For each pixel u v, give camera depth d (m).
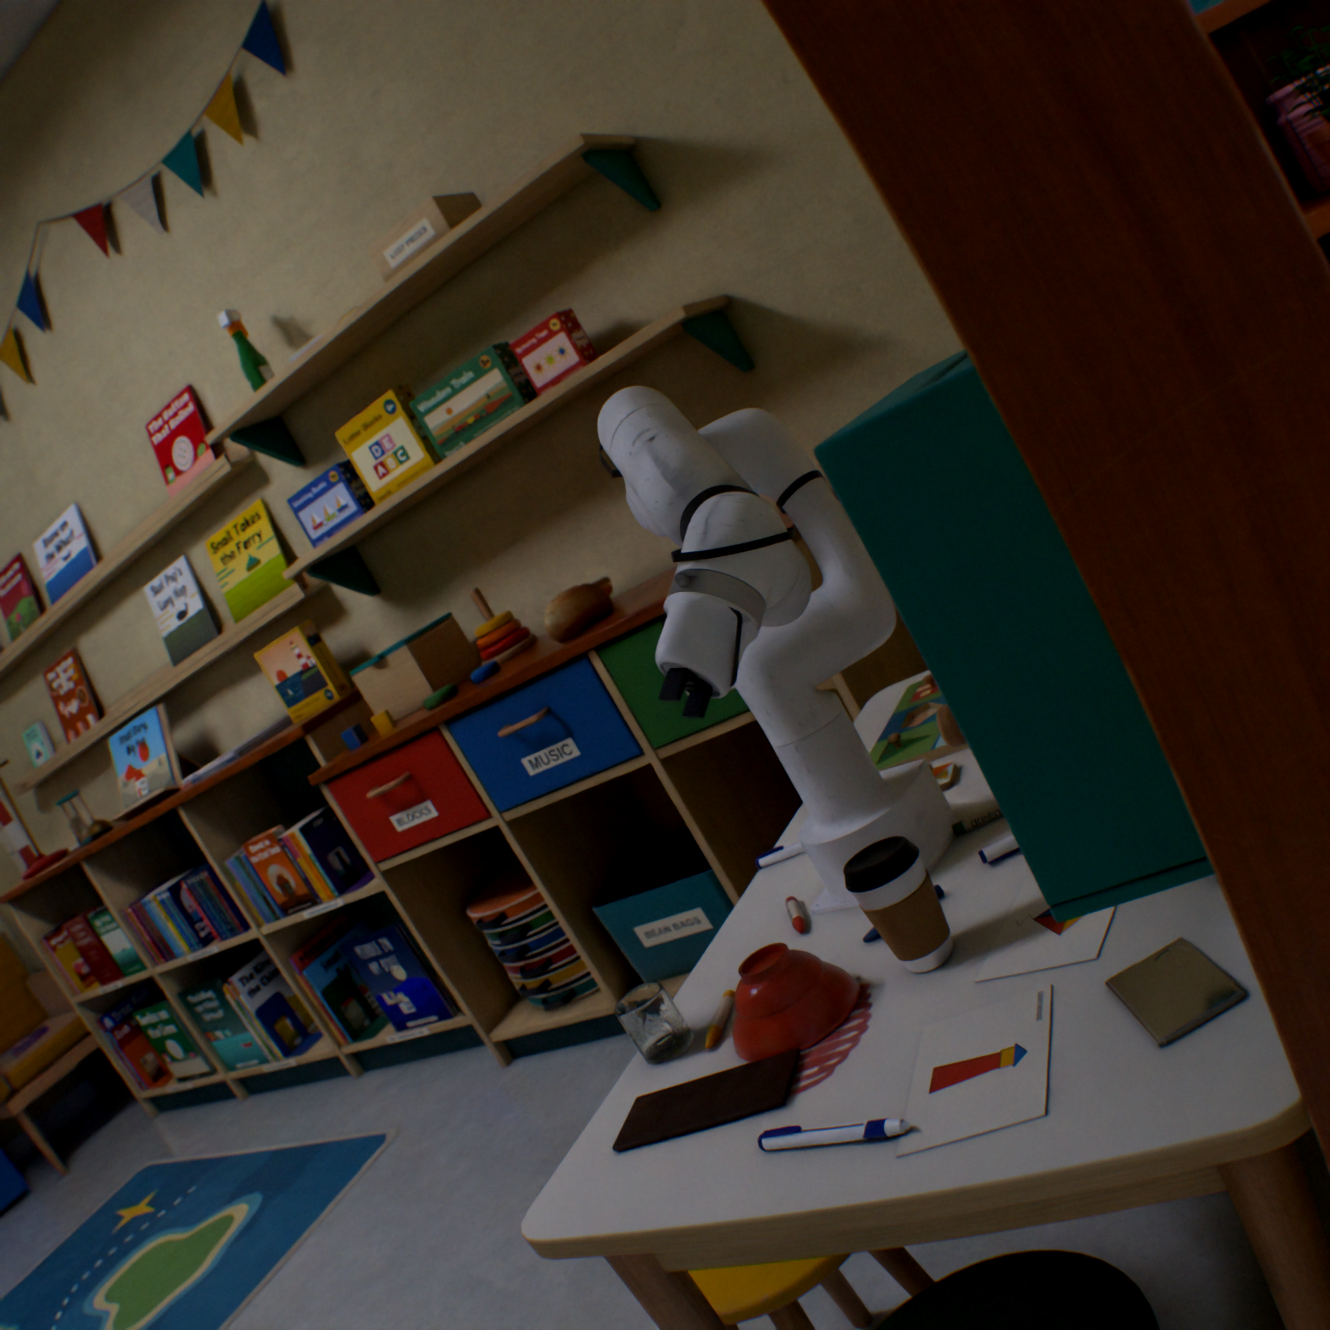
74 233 2.837
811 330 2.175
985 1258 1.306
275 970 3.312
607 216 2.251
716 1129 0.896
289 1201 2.506
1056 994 0.815
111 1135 3.743
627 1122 0.966
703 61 2.055
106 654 3.378
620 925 2.398
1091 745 0.601
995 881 1.034
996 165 0.404
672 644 0.903
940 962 0.947
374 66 2.322
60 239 2.865
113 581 3.245
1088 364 0.418
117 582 3.239
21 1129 4.011
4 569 3.443
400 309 2.439
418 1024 2.900
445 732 2.334
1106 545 0.440
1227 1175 0.643
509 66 2.208
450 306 2.469
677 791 2.158
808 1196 0.752
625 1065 2.345
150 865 3.442
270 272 2.626
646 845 2.647
